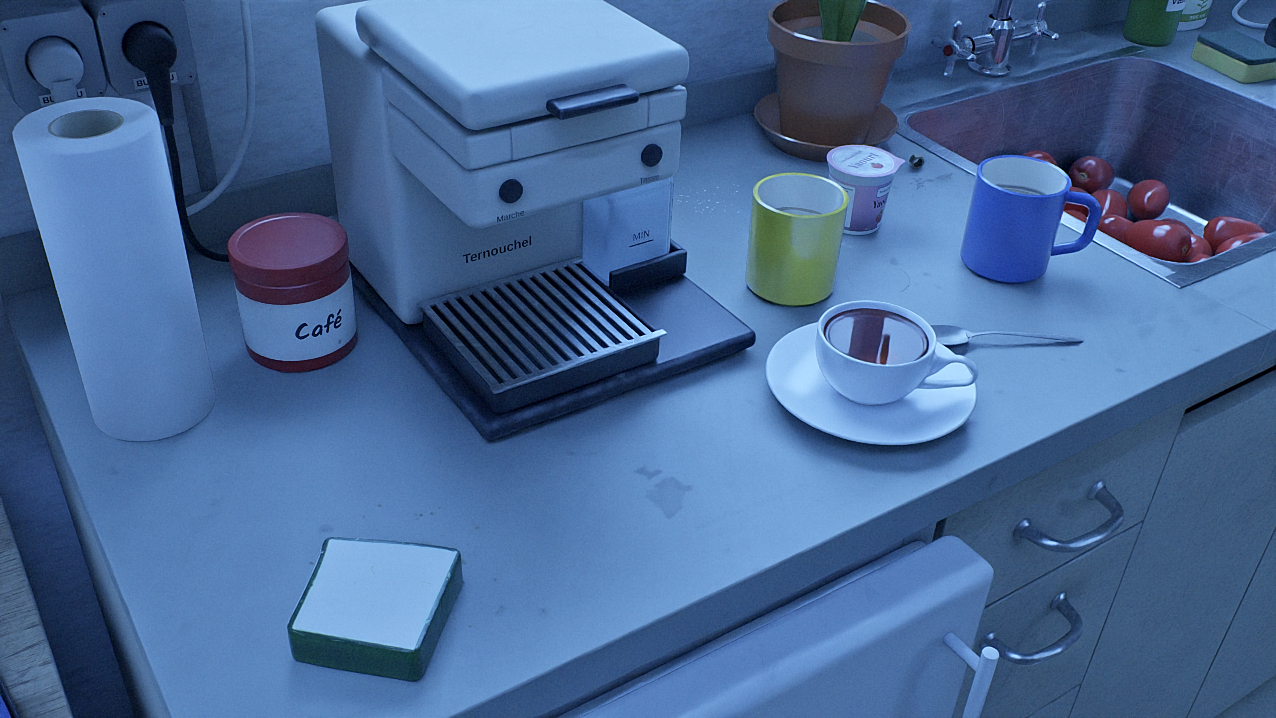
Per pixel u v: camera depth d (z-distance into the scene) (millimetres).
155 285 816
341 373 953
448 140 770
